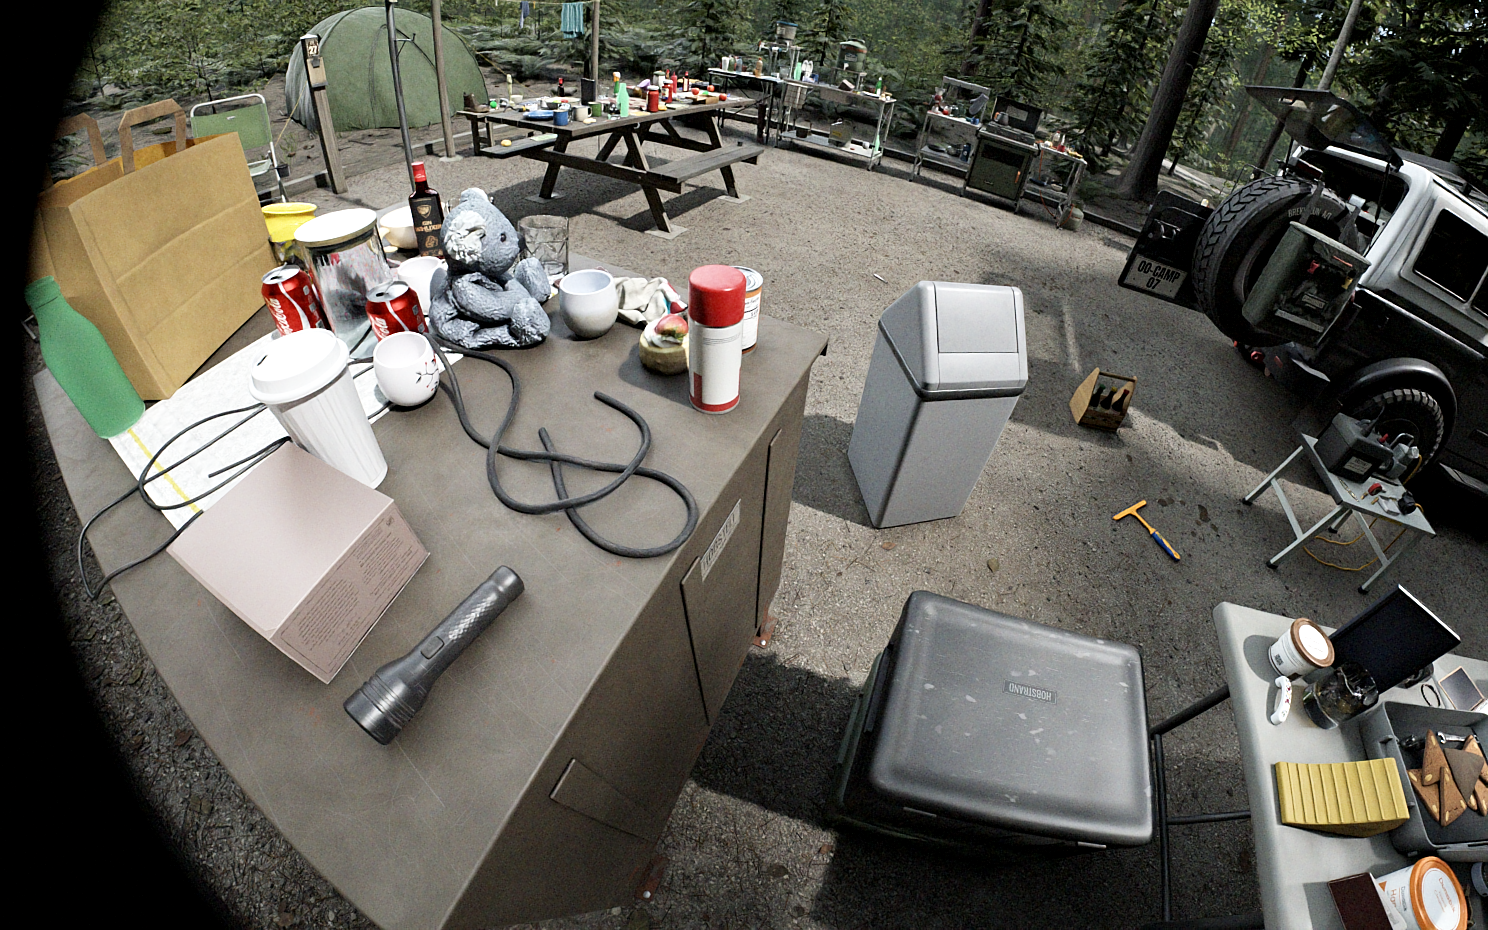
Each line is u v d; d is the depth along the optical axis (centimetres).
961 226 463.3
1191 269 208.7
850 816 74.8
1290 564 187.3
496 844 21.4
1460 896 27.1
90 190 25.2
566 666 32.4
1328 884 36.9
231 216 42.9
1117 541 182.1
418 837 19.4
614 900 50.4
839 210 422.6
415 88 419.2
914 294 131.1
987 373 134.1
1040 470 207.4
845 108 793.0
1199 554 183.8
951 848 78.0
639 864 59.4
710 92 403.4
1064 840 58.1
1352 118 177.2
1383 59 548.4
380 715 21.9
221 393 37.2
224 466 31.5
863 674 123.4
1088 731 67.6
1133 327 364.0
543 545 39.9
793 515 162.1
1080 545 177.1
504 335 57.7
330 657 24.1
